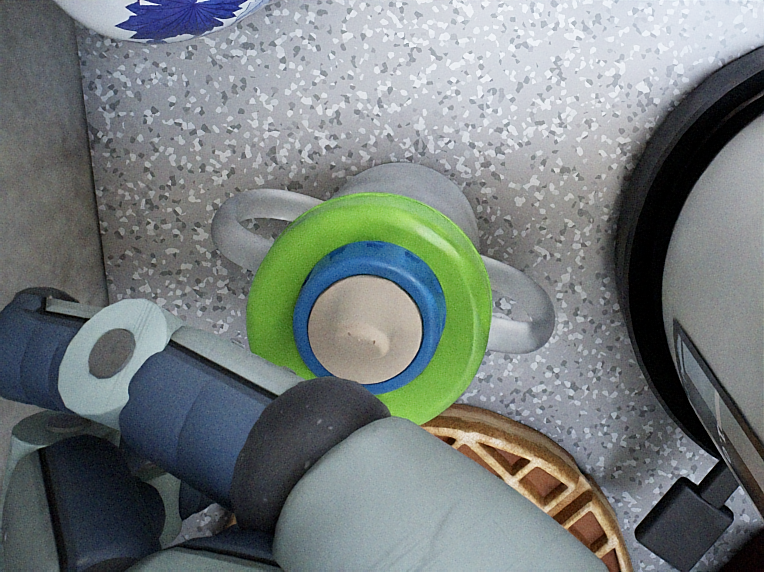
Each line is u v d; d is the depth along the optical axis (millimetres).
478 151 280
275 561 69
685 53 277
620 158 282
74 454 91
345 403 81
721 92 257
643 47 277
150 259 282
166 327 90
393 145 279
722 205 226
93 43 270
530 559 65
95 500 82
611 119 280
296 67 273
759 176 219
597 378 295
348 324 172
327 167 279
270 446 77
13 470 94
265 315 207
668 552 261
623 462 301
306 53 273
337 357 195
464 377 212
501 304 289
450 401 213
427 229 206
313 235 204
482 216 284
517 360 293
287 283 206
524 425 295
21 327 94
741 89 259
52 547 75
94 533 76
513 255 287
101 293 282
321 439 77
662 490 303
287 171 279
